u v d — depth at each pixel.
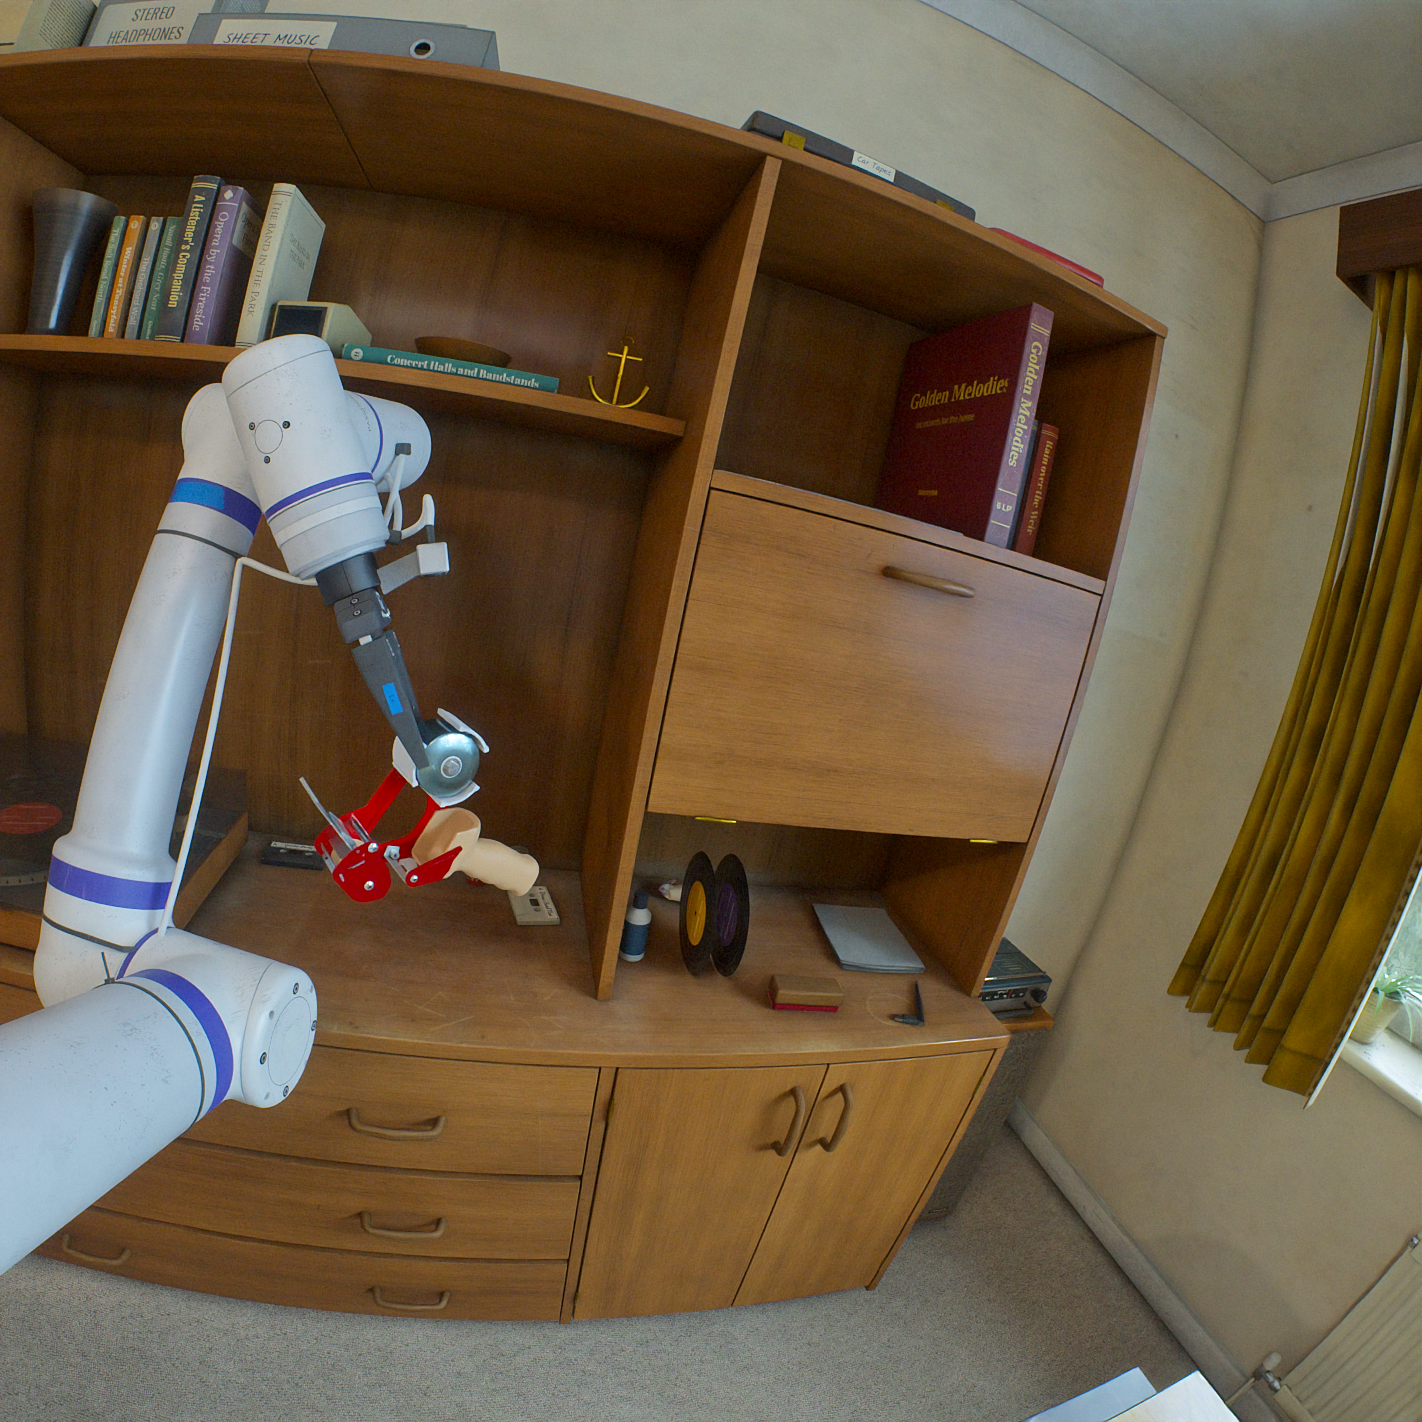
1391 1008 0.846
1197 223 1.157
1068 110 1.026
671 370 1.000
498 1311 0.881
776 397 1.050
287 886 0.913
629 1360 0.939
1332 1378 0.666
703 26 0.855
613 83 0.859
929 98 0.971
